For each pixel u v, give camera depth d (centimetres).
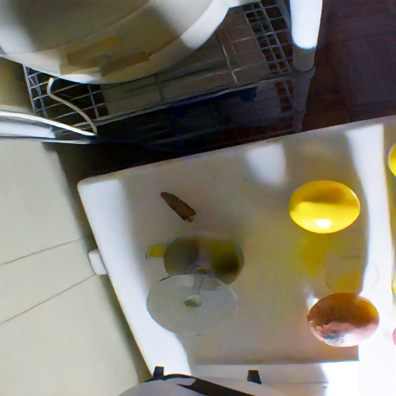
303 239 41.3
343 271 40.7
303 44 34.6
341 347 41.7
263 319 43.3
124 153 87.4
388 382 40.8
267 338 43.5
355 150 39.0
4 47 33.7
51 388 41.1
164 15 34.4
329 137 39.4
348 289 40.8
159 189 44.2
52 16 30.8
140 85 65.3
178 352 46.3
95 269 49.7
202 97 51.5
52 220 54.8
